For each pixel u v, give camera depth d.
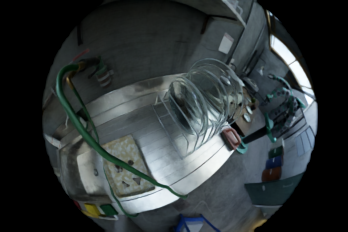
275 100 1.652
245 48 0.490
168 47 0.295
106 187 0.141
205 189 0.817
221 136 0.409
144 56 0.278
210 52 0.429
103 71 0.165
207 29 0.252
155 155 0.300
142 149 0.302
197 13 0.146
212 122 0.286
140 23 0.129
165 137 0.355
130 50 0.215
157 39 0.234
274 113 0.667
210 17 0.171
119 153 0.259
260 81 1.122
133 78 0.340
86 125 0.246
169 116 0.418
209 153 0.344
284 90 0.250
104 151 0.080
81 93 0.169
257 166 1.059
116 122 0.334
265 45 0.487
